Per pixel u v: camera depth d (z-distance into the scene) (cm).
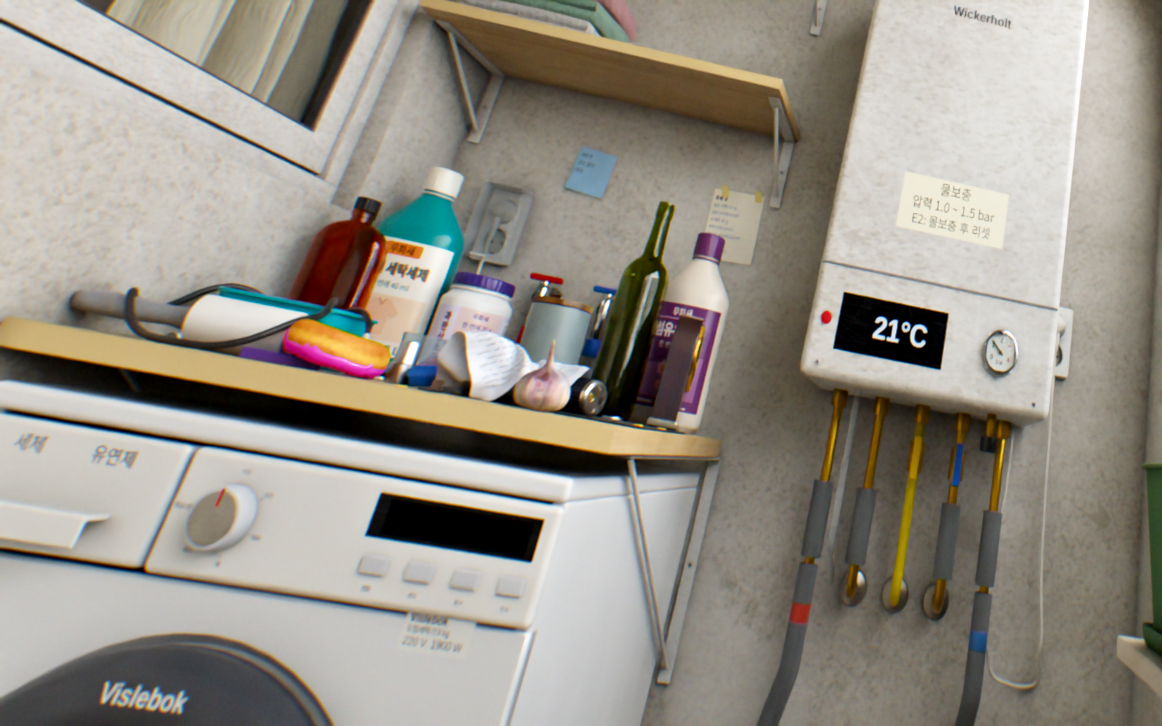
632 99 154.9
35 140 80.3
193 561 75.4
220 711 69.4
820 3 171.7
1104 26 183.5
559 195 149.5
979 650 128.4
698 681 128.9
